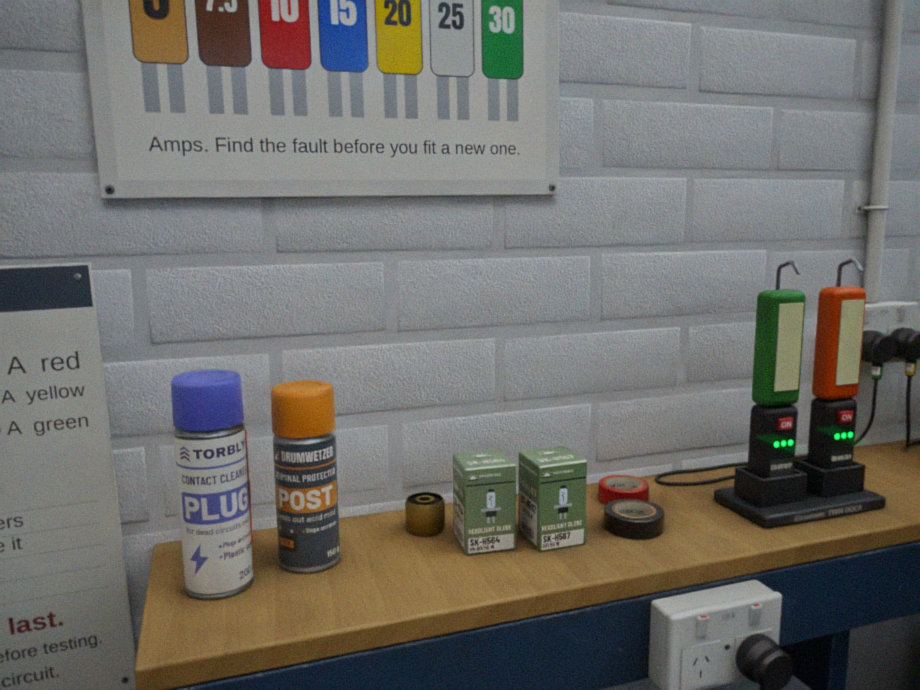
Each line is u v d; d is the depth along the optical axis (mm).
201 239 702
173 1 658
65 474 691
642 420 897
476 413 825
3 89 632
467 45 751
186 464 602
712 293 902
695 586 682
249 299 725
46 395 675
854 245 965
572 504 706
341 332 761
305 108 709
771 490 768
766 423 765
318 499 656
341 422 776
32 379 669
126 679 737
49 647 709
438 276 785
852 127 933
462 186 772
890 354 922
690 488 864
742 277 913
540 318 832
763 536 733
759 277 922
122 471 710
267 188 709
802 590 725
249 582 641
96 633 722
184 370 715
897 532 756
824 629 743
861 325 783
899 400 1034
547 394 849
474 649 614
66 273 665
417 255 775
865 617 760
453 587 637
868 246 955
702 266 891
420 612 597
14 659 701
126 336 694
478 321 808
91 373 685
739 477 797
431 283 783
